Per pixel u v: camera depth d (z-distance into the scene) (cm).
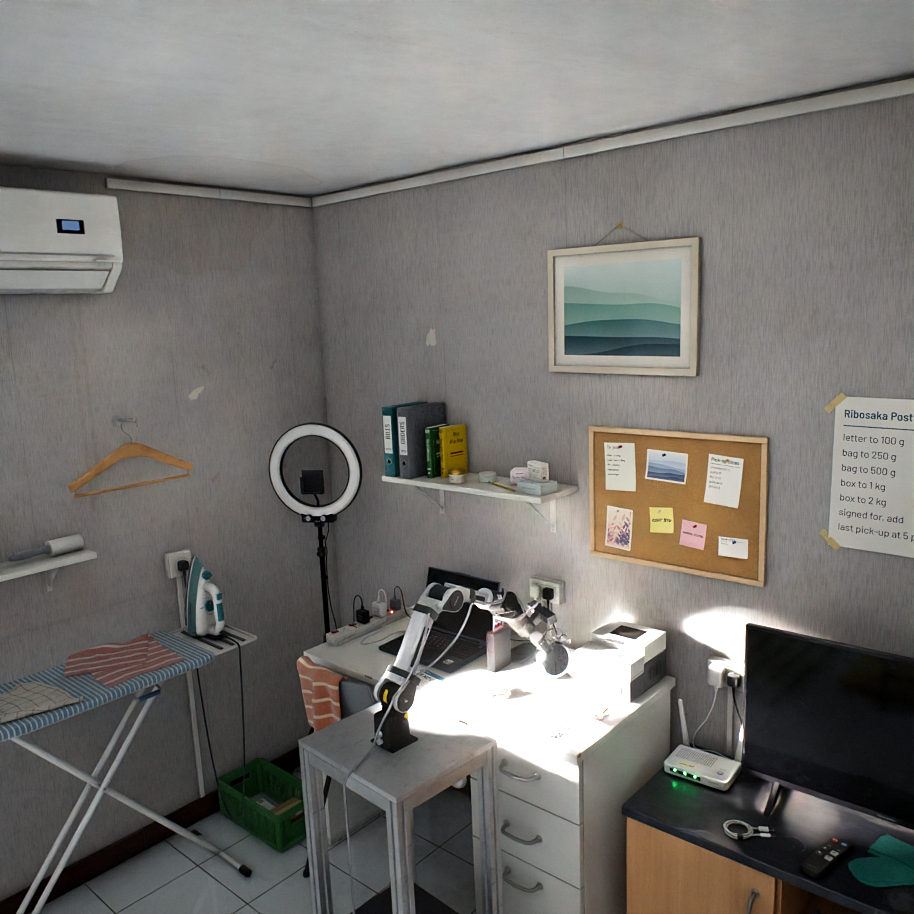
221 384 297.4
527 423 268.1
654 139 221.6
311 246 323.3
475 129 219.2
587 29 144.9
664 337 229.7
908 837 194.3
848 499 203.7
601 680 231.2
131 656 254.7
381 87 175.9
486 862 210.8
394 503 317.4
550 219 249.9
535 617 237.2
